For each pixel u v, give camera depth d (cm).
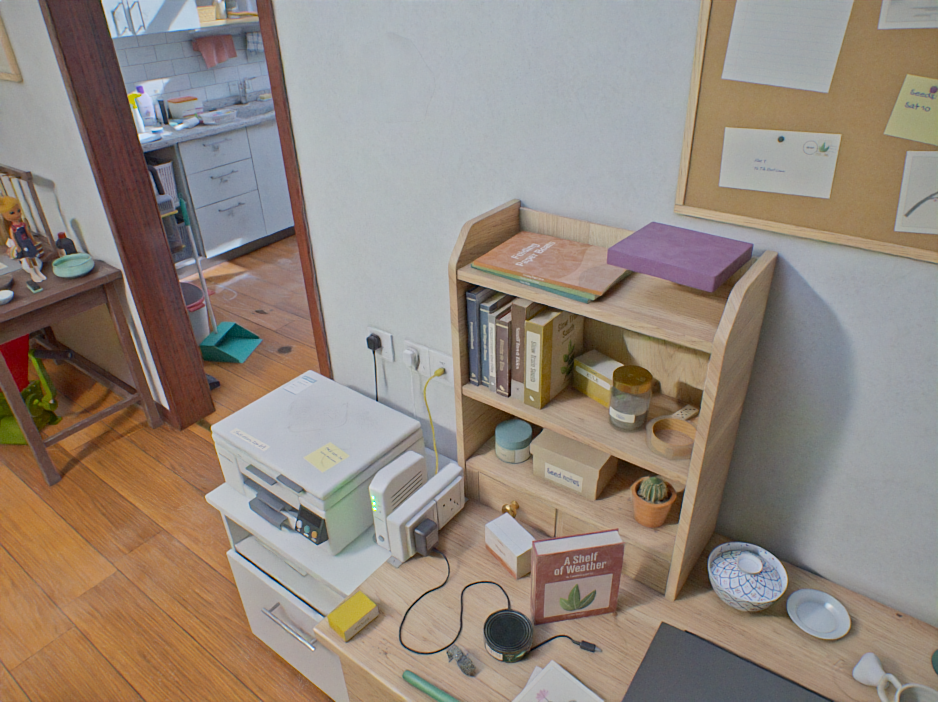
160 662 193.2
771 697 100.6
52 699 183.7
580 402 123.2
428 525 125.5
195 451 278.0
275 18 146.0
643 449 111.0
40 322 241.4
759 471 121.2
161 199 274.4
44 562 227.3
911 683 103.6
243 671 190.2
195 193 415.2
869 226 92.2
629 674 106.9
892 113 84.7
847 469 110.5
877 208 90.6
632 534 119.5
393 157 142.7
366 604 116.6
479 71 120.3
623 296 105.0
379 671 108.7
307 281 180.4
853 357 101.9
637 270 97.1
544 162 120.4
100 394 317.5
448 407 169.1
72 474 267.2
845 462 110.2
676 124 102.9
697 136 101.3
